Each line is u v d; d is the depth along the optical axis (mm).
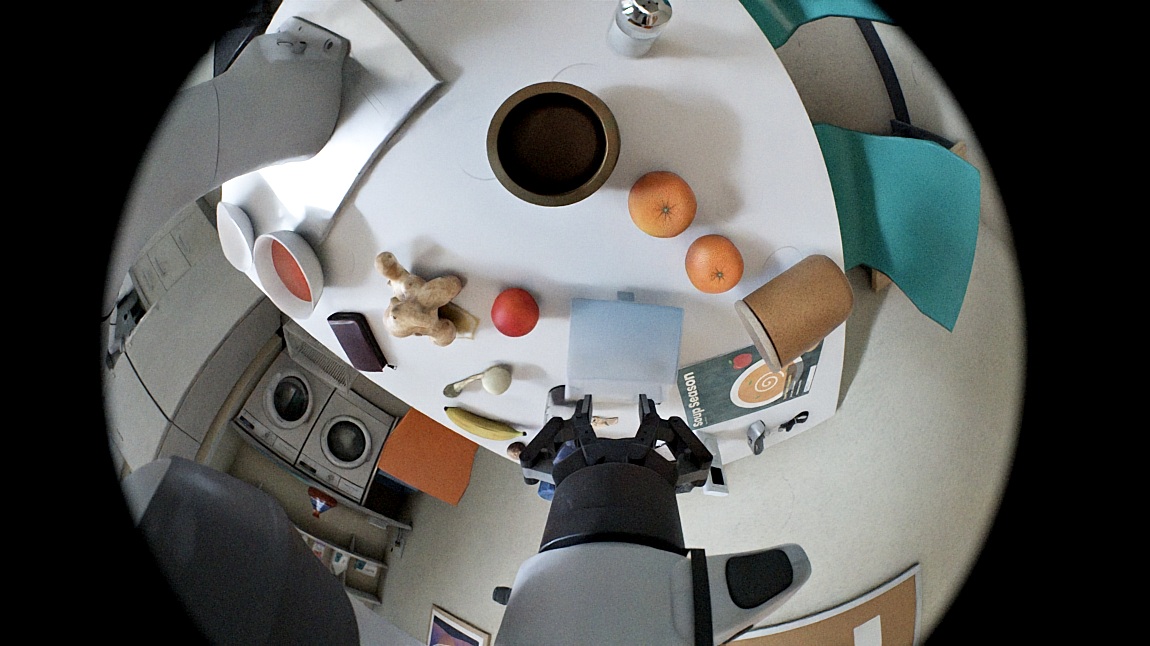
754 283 278
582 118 174
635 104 170
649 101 166
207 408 643
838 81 309
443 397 496
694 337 347
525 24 120
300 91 88
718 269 230
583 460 173
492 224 262
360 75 124
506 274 304
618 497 111
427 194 237
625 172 216
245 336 931
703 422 489
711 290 248
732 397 429
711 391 419
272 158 117
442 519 1508
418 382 470
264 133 83
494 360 408
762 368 373
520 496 1181
